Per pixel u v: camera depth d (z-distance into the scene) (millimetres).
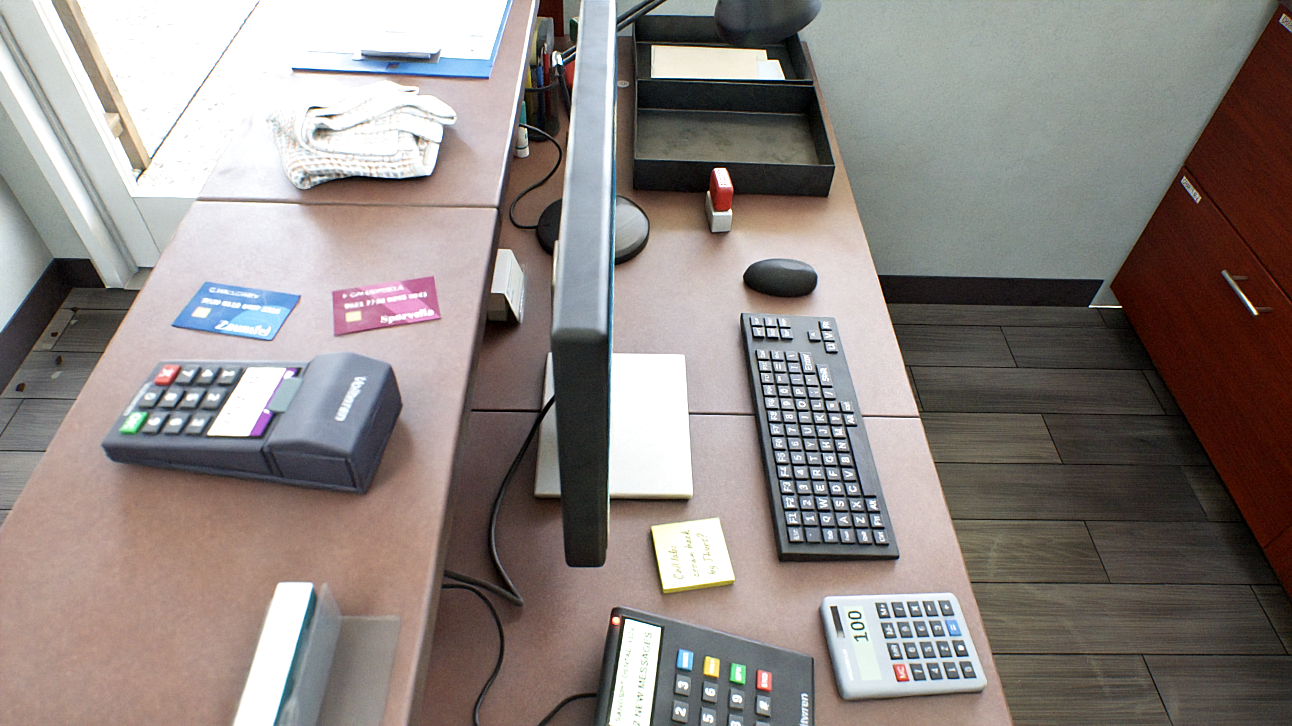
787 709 763
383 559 541
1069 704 1560
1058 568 1755
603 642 830
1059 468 1933
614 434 992
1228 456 1793
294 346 666
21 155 1924
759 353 1076
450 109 877
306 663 463
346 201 797
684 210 1315
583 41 811
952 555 912
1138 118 1887
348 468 547
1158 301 2033
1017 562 1761
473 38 1018
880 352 1119
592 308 557
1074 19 1716
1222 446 1811
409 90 896
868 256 1255
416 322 689
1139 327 2105
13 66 1801
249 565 535
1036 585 1726
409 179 823
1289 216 1641
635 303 1166
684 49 1660
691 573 874
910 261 2192
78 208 2030
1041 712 1548
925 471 988
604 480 666
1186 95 1846
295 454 543
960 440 1979
